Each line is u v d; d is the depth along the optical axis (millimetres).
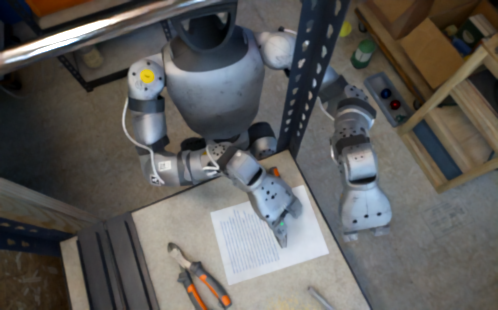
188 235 721
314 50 461
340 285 675
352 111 567
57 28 1474
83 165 1738
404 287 1477
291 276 684
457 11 1582
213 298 671
